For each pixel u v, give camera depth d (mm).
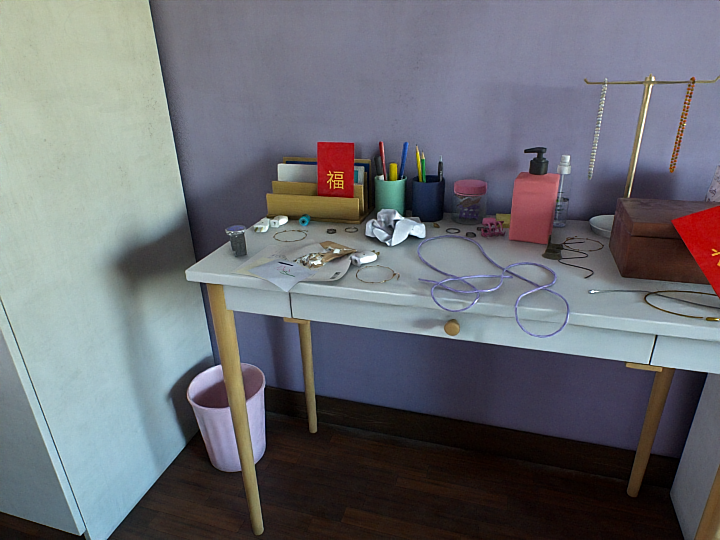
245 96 1241
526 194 954
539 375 1314
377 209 1161
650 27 942
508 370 1336
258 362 1597
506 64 1040
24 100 922
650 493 1310
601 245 966
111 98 1119
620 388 1260
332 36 1121
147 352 1315
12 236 924
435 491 1338
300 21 1128
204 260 960
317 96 1187
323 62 1150
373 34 1093
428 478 1379
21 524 1284
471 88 1079
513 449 1422
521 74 1039
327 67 1152
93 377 1145
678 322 694
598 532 1211
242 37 1183
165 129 1301
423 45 1072
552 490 1329
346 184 1139
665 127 1001
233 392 1044
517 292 794
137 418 1302
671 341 732
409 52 1086
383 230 1020
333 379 1532
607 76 995
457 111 1106
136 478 1320
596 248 953
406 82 1114
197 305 1514
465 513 1272
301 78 1181
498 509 1280
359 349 1456
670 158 1020
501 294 789
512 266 888
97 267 1126
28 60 922
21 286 951
